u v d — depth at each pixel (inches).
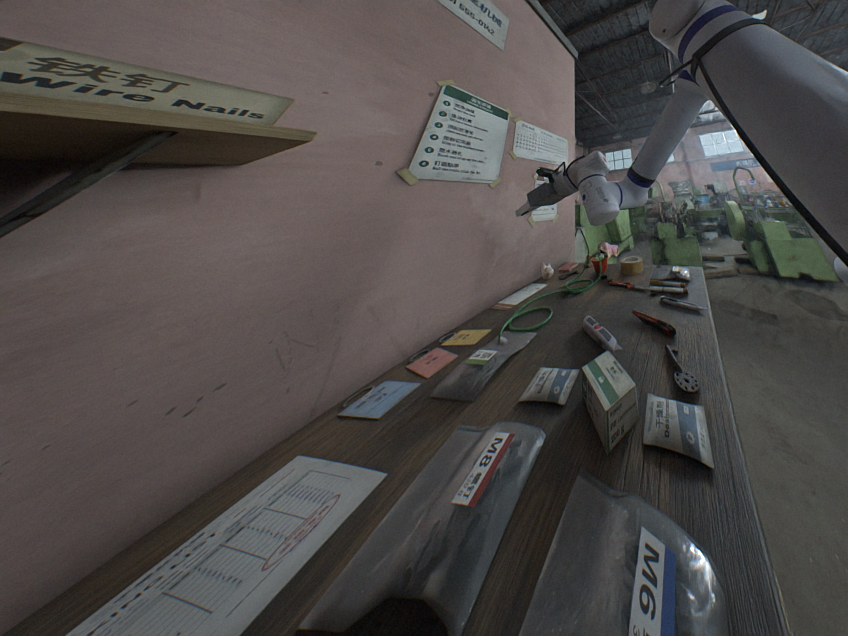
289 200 16.94
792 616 27.60
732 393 46.56
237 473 14.91
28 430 12.30
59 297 12.63
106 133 10.53
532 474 11.14
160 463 13.80
